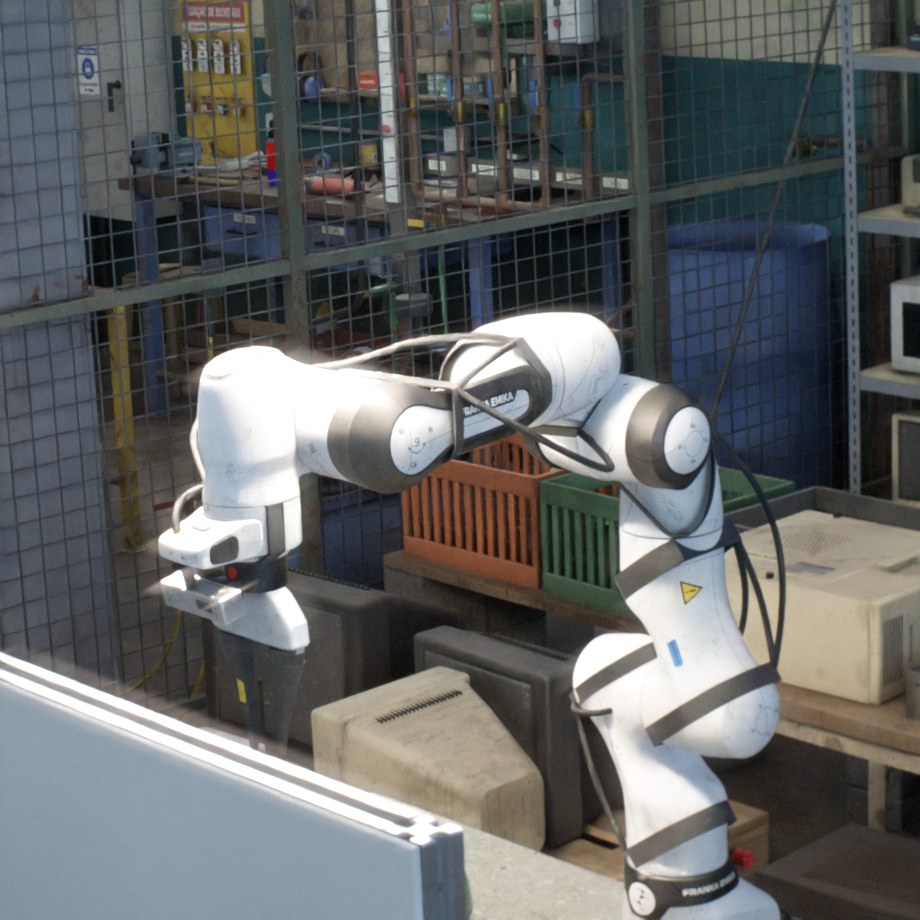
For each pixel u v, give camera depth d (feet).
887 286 23.977
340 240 27.389
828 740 12.593
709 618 8.624
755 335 23.316
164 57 32.858
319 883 4.253
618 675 8.835
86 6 32.911
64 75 17.719
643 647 8.800
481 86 28.159
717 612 8.646
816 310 23.546
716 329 22.322
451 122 28.953
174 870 4.594
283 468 7.421
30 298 17.857
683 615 8.608
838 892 13.471
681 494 8.545
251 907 4.422
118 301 18.163
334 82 30.373
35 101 17.701
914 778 15.791
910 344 22.462
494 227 20.411
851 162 22.393
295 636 7.435
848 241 22.569
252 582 7.475
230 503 7.391
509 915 9.741
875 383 22.595
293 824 4.282
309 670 16.963
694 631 8.603
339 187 27.427
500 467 19.927
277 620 7.451
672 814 8.768
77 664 18.328
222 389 7.347
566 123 27.503
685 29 25.919
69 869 4.884
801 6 24.663
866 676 12.534
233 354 7.472
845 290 24.818
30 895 5.021
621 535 8.726
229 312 32.884
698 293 22.109
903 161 22.533
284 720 7.564
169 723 4.698
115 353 24.480
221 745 4.567
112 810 4.723
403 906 4.085
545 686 15.616
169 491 27.134
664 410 8.191
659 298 21.815
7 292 17.730
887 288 23.981
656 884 8.823
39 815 4.936
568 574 17.977
